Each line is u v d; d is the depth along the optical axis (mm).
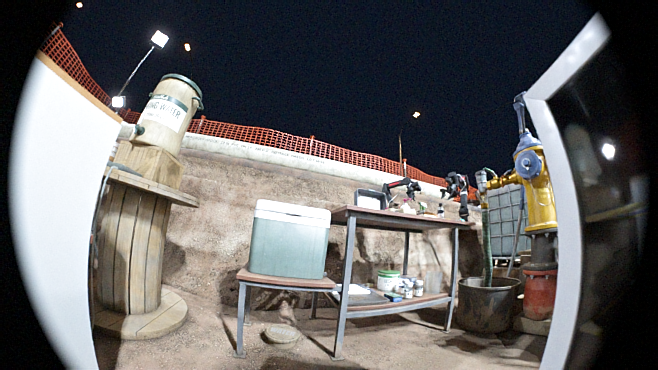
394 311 812
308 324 1040
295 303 1334
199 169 1761
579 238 105
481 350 560
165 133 742
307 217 867
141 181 530
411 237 2206
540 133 187
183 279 1133
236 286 1225
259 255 763
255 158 2291
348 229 859
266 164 1985
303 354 684
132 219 575
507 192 1731
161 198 731
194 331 632
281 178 1996
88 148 191
